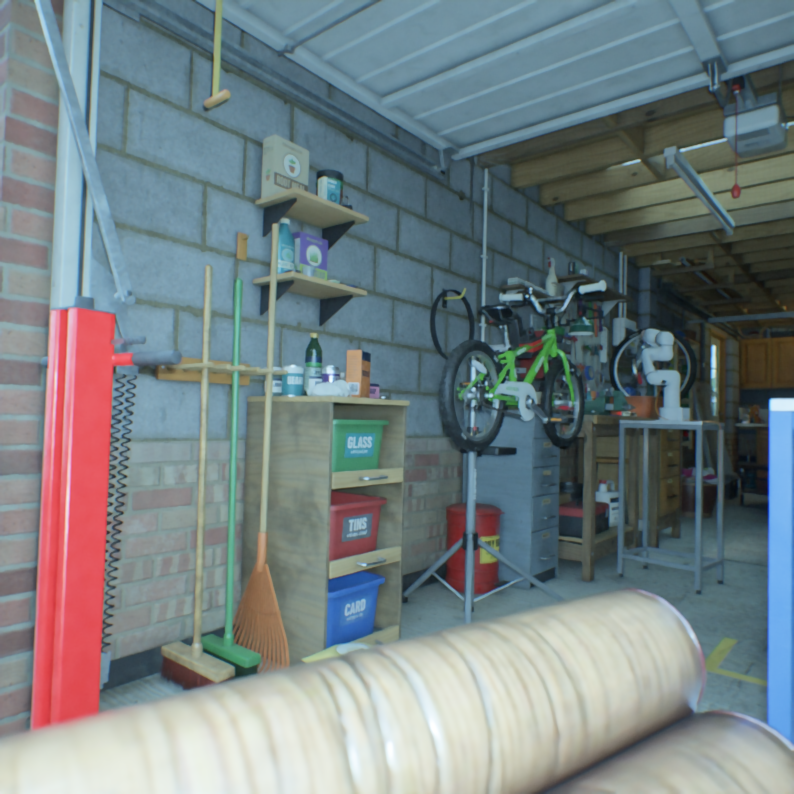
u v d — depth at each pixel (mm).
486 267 3580
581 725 393
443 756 327
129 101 1912
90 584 901
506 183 3766
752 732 442
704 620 2665
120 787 248
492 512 3009
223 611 2176
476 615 2652
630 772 385
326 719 308
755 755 418
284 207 2235
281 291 2225
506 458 3191
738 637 2461
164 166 2003
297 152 2325
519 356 2488
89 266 1583
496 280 3670
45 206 1566
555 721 381
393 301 2916
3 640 1490
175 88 2034
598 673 418
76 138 1512
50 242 1575
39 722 882
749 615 2753
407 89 2305
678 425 3185
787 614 801
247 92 2260
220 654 1937
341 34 2015
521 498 3126
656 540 4168
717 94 2097
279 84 2085
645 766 391
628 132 3148
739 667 2153
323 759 293
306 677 333
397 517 2269
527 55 2104
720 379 8557
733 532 4914
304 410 2051
